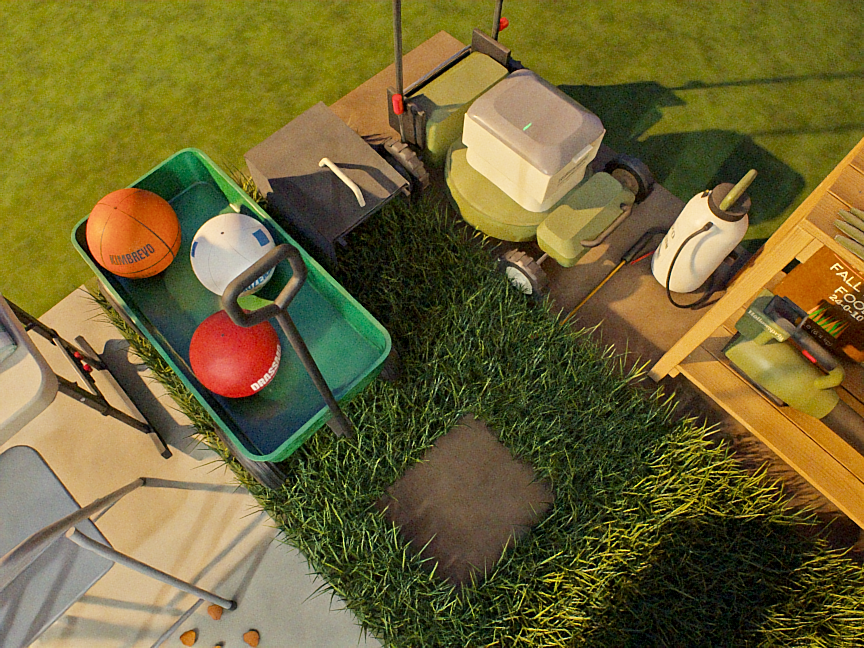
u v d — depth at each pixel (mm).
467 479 1690
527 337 1785
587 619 1515
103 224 1436
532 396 1792
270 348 1384
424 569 1589
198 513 1640
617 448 1665
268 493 1666
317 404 1491
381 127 2213
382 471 1696
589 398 1712
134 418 1636
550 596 1543
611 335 1876
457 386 1759
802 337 1426
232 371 1332
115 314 1792
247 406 1487
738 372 1649
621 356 1847
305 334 1569
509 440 1656
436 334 1831
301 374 1523
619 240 2021
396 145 1891
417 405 1775
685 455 1690
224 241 1434
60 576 1172
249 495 1663
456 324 1791
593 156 1835
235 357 1328
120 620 1519
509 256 1804
